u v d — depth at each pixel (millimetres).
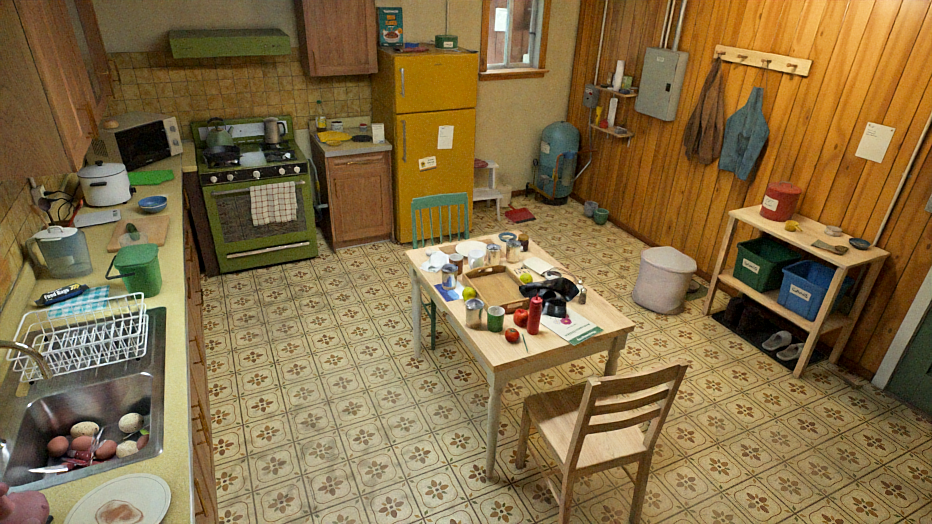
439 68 4143
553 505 2516
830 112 3275
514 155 5629
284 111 4456
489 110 5266
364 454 2744
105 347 1929
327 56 4096
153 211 3038
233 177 3882
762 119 3606
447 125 4388
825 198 3397
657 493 2590
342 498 2516
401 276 4302
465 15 4741
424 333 3651
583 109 5414
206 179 3809
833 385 3308
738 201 3976
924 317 3020
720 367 3427
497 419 2436
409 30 4593
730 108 3894
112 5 3671
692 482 2651
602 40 4979
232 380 3193
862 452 2849
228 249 4100
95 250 2669
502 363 2250
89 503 1432
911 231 3001
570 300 2677
